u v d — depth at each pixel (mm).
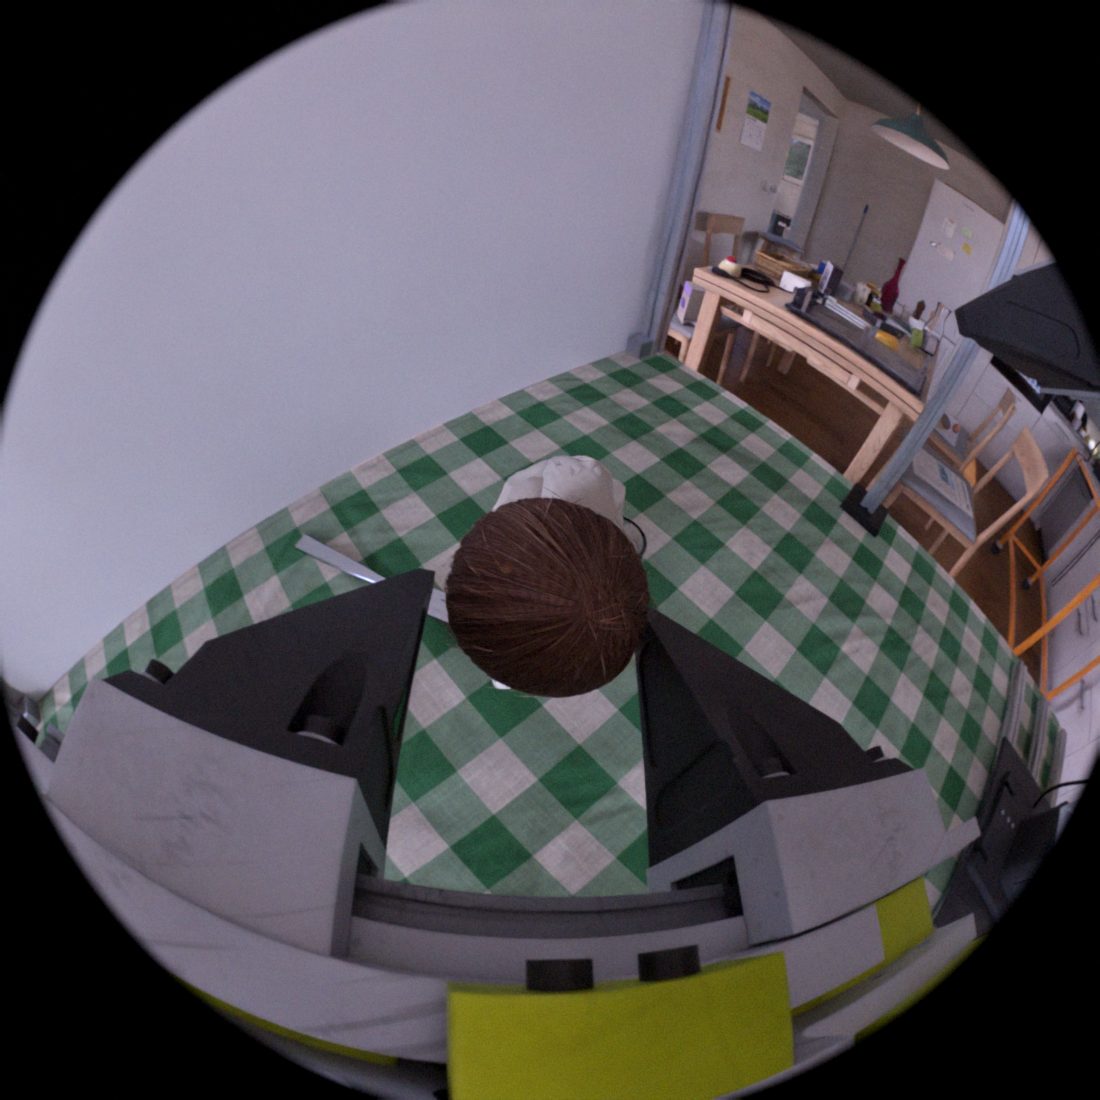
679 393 559
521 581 78
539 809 261
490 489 422
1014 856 160
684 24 196
